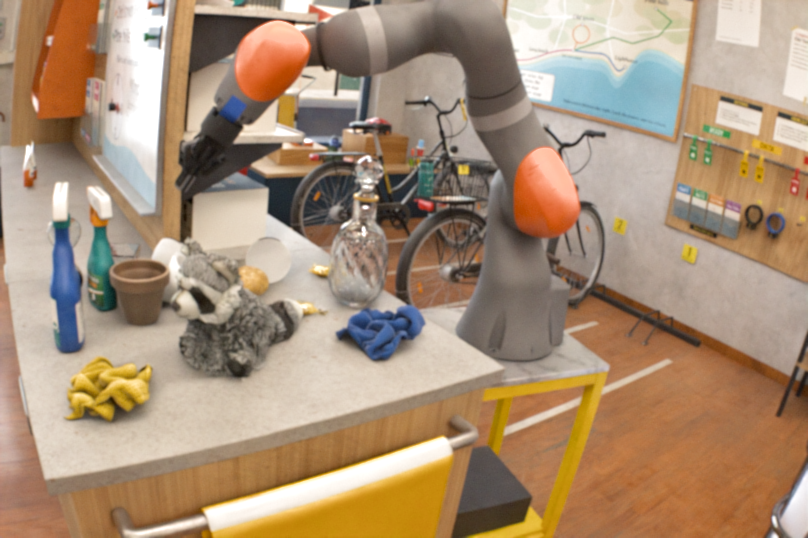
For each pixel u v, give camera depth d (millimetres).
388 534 976
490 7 1101
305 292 1323
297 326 1145
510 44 1143
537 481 2186
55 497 1679
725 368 3266
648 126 3713
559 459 2331
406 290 3034
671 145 3604
